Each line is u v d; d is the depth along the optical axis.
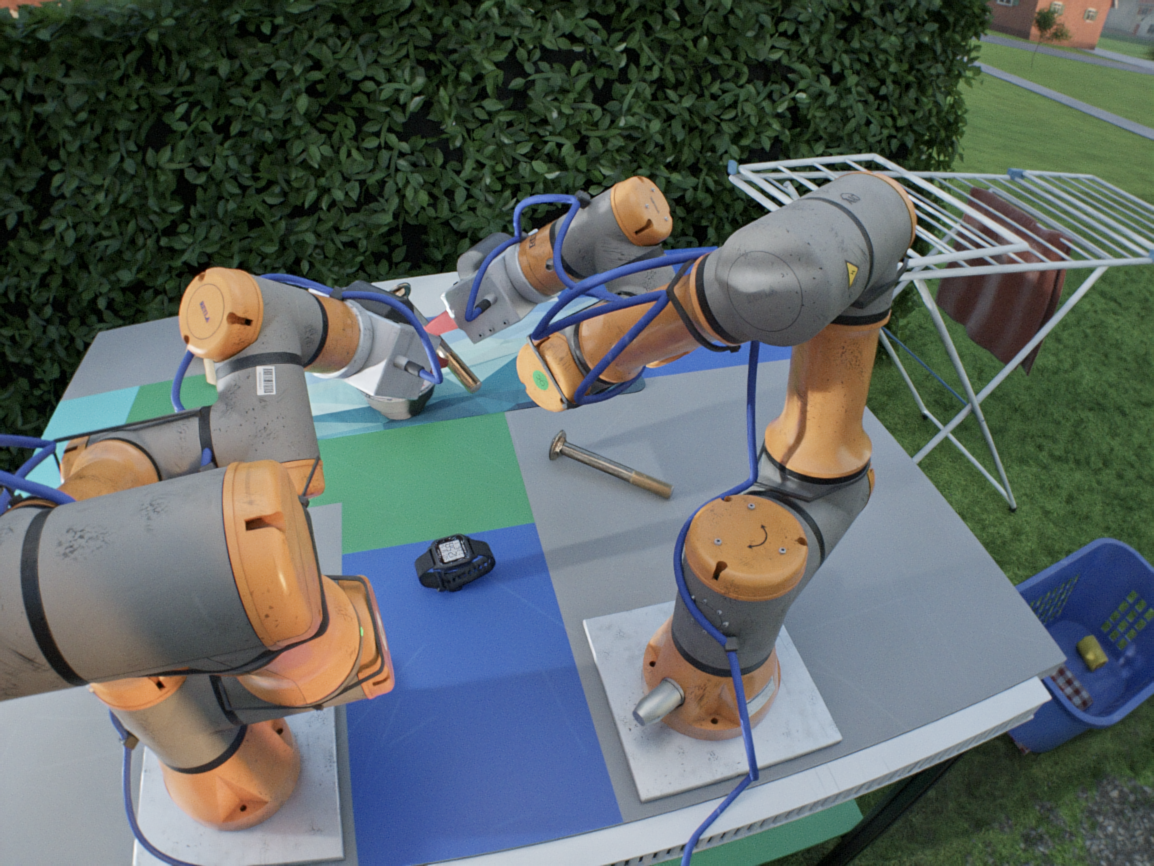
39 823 0.472
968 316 1.770
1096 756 1.299
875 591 0.706
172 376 1.014
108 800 0.498
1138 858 1.115
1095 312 3.037
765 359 1.051
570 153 1.748
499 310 0.652
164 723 0.402
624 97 1.675
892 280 0.439
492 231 1.765
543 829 0.518
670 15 1.554
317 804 0.515
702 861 1.014
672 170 1.878
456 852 0.499
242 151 1.435
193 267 1.665
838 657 0.644
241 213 1.533
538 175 1.754
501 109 1.653
